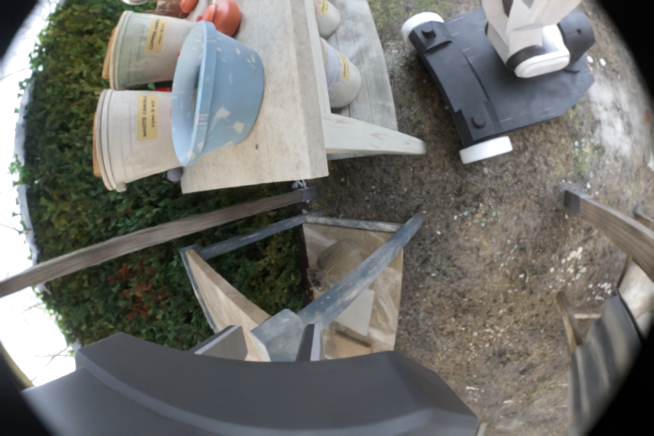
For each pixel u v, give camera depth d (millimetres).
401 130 796
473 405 671
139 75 317
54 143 279
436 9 464
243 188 1065
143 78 340
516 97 338
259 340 230
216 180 360
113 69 230
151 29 240
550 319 400
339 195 1120
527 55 188
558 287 389
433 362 899
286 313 287
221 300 391
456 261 754
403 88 726
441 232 783
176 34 305
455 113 486
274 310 1258
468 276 720
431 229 813
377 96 618
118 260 559
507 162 524
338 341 1066
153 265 691
